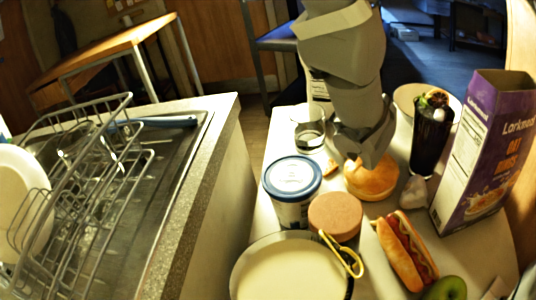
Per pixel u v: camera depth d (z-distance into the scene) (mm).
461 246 354
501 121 217
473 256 329
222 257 420
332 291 222
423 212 433
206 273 357
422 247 342
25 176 281
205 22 1995
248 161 600
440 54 2555
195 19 1983
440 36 2984
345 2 175
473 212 341
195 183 362
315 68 271
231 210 477
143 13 1961
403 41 2940
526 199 307
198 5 1895
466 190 295
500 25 2378
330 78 273
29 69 1776
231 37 2065
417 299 317
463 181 300
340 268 239
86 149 253
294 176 420
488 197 319
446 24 2831
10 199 245
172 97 2544
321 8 194
